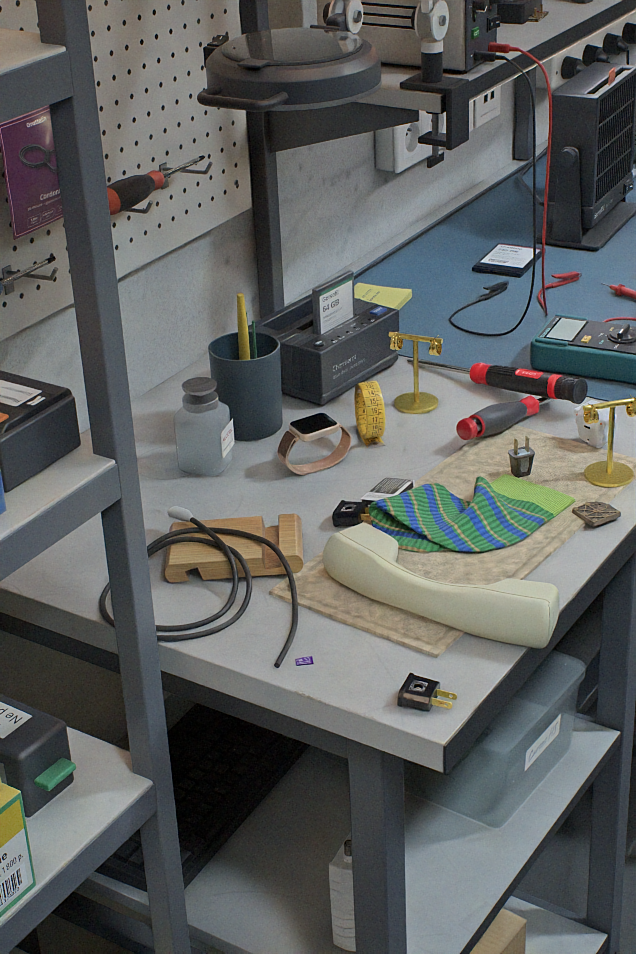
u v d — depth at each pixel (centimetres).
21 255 158.7
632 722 191.7
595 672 262.5
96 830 133.1
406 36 181.1
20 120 149.3
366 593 142.6
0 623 154.0
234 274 195.2
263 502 160.6
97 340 118.3
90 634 144.1
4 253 156.5
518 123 251.4
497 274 211.6
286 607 143.6
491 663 134.8
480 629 136.6
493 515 152.6
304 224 206.3
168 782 140.4
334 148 208.3
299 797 181.2
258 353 175.0
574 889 236.3
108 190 162.5
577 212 215.6
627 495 159.0
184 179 178.7
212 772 182.4
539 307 201.2
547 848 244.2
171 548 149.4
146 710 134.8
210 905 166.7
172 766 183.5
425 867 170.4
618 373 180.6
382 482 161.8
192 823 174.6
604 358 180.5
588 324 186.5
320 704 131.4
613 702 188.3
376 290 206.0
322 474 165.3
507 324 196.9
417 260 217.2
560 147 213.6
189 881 169.2
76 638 145.5
